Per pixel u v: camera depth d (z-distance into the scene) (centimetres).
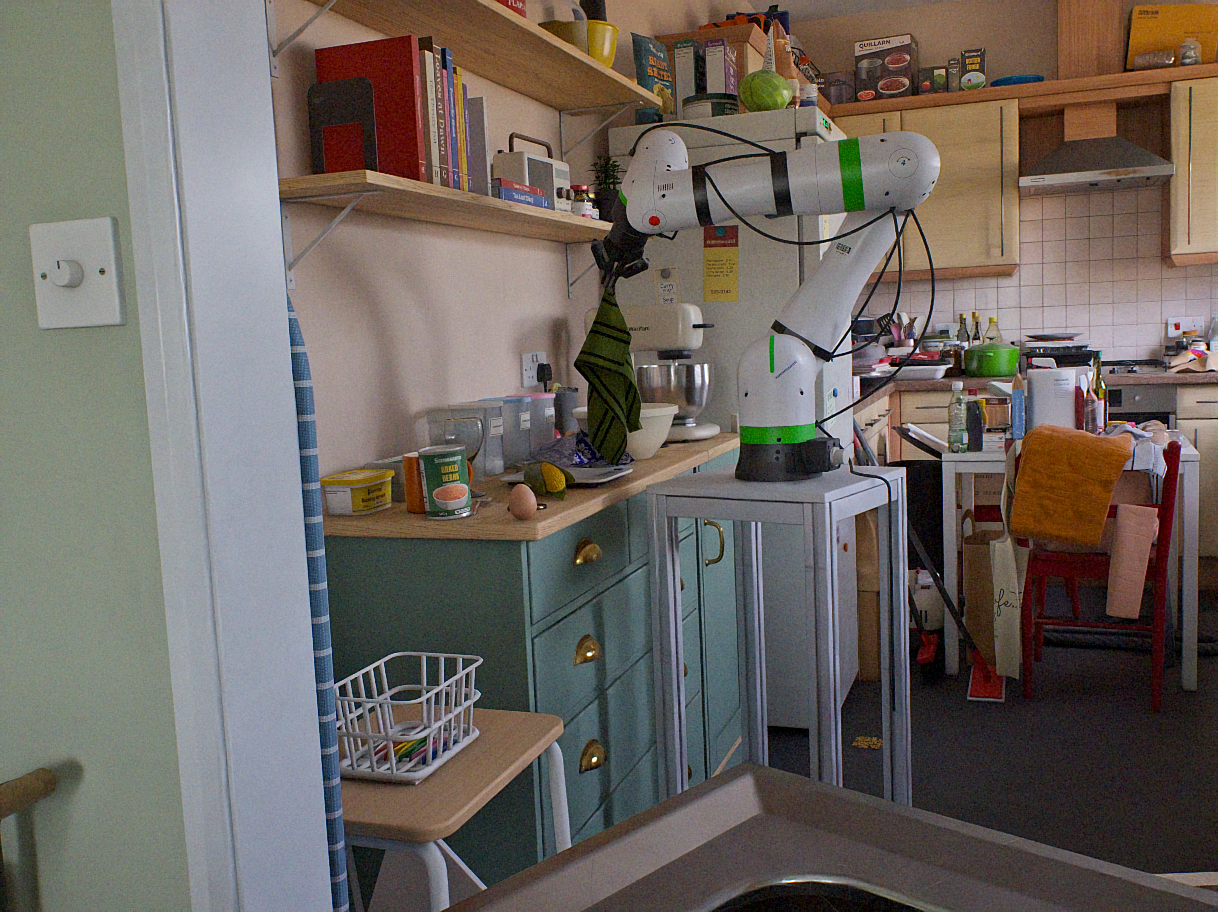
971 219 511.0
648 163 205.7
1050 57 521.5
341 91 188.1
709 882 72.0
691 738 262.6
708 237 321.9
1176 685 359.8
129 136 87.8
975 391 374.1
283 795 100.1
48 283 93.4
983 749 314.1
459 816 132.2
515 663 178.4
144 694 96.1
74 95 91.3
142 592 94.9
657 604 203.8
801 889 72.9
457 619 181.1
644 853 74.7
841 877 72.4
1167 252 493.2
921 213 517.9
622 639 218.2
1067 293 529.8
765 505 189.1
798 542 323.4
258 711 96.9
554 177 265.5
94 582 96.5
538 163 257.6
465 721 163.7
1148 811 270.7
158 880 97.9
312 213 200.5
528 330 287.5
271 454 98.8
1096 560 344.0
